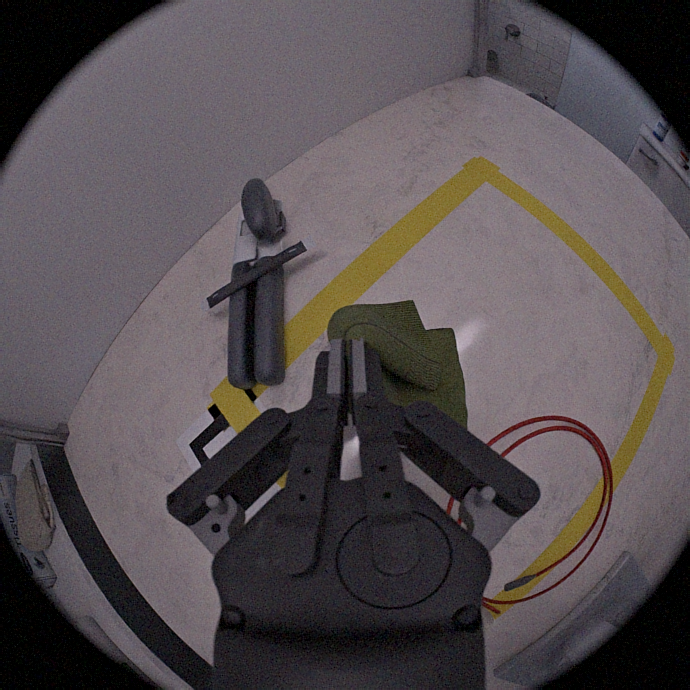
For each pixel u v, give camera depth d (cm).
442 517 7.4
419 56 25.9
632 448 17.2
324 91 24.7
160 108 14.8
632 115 42.0
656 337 19.0
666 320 19.0
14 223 9.5
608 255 22.2
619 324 20.4
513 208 25.1
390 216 26.7
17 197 8.4
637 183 23.7
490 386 21.5
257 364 21.7
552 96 72.7
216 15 9.4
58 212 13.6
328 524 7.6
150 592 19.9
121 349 28.2
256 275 23.1
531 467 19.3
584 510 17.0
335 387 11.9
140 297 28.6
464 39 25.0
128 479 24.0
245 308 23.5
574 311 21.7
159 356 26.8
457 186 26.6
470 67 32.3
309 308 25.4
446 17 19.5
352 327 15.0
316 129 29.1
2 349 13.5
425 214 26.2
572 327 21.4
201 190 25.4
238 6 9.6
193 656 30.7
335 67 22.3
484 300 23.3
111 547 22.0
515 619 14.9
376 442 9.1
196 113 17.9
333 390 11.8
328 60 20.9
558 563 15.6
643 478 15.8
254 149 26.0
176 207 24.6
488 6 16.1
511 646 13.6
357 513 7.8
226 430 23.8
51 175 10.6
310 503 7.6
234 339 22.5
